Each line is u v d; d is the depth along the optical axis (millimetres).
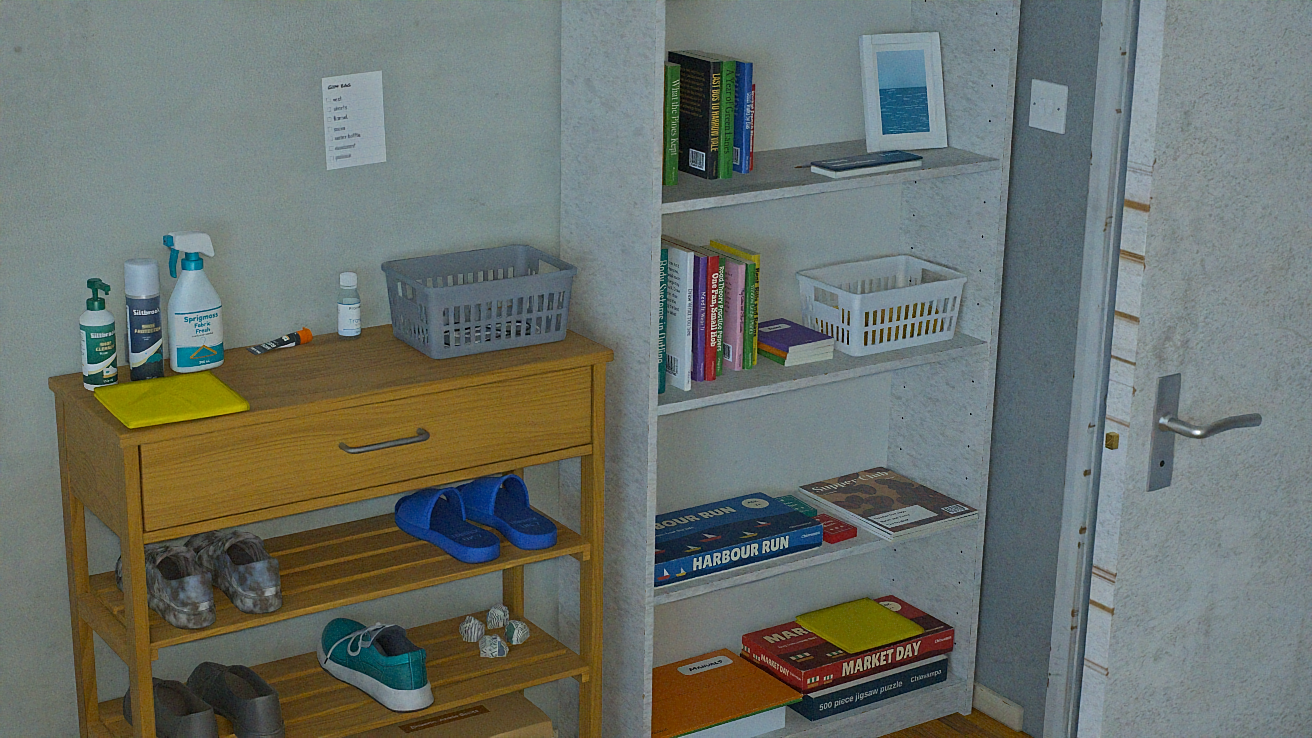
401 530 3474
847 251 3959
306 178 3327
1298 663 2916
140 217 3188
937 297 3806
